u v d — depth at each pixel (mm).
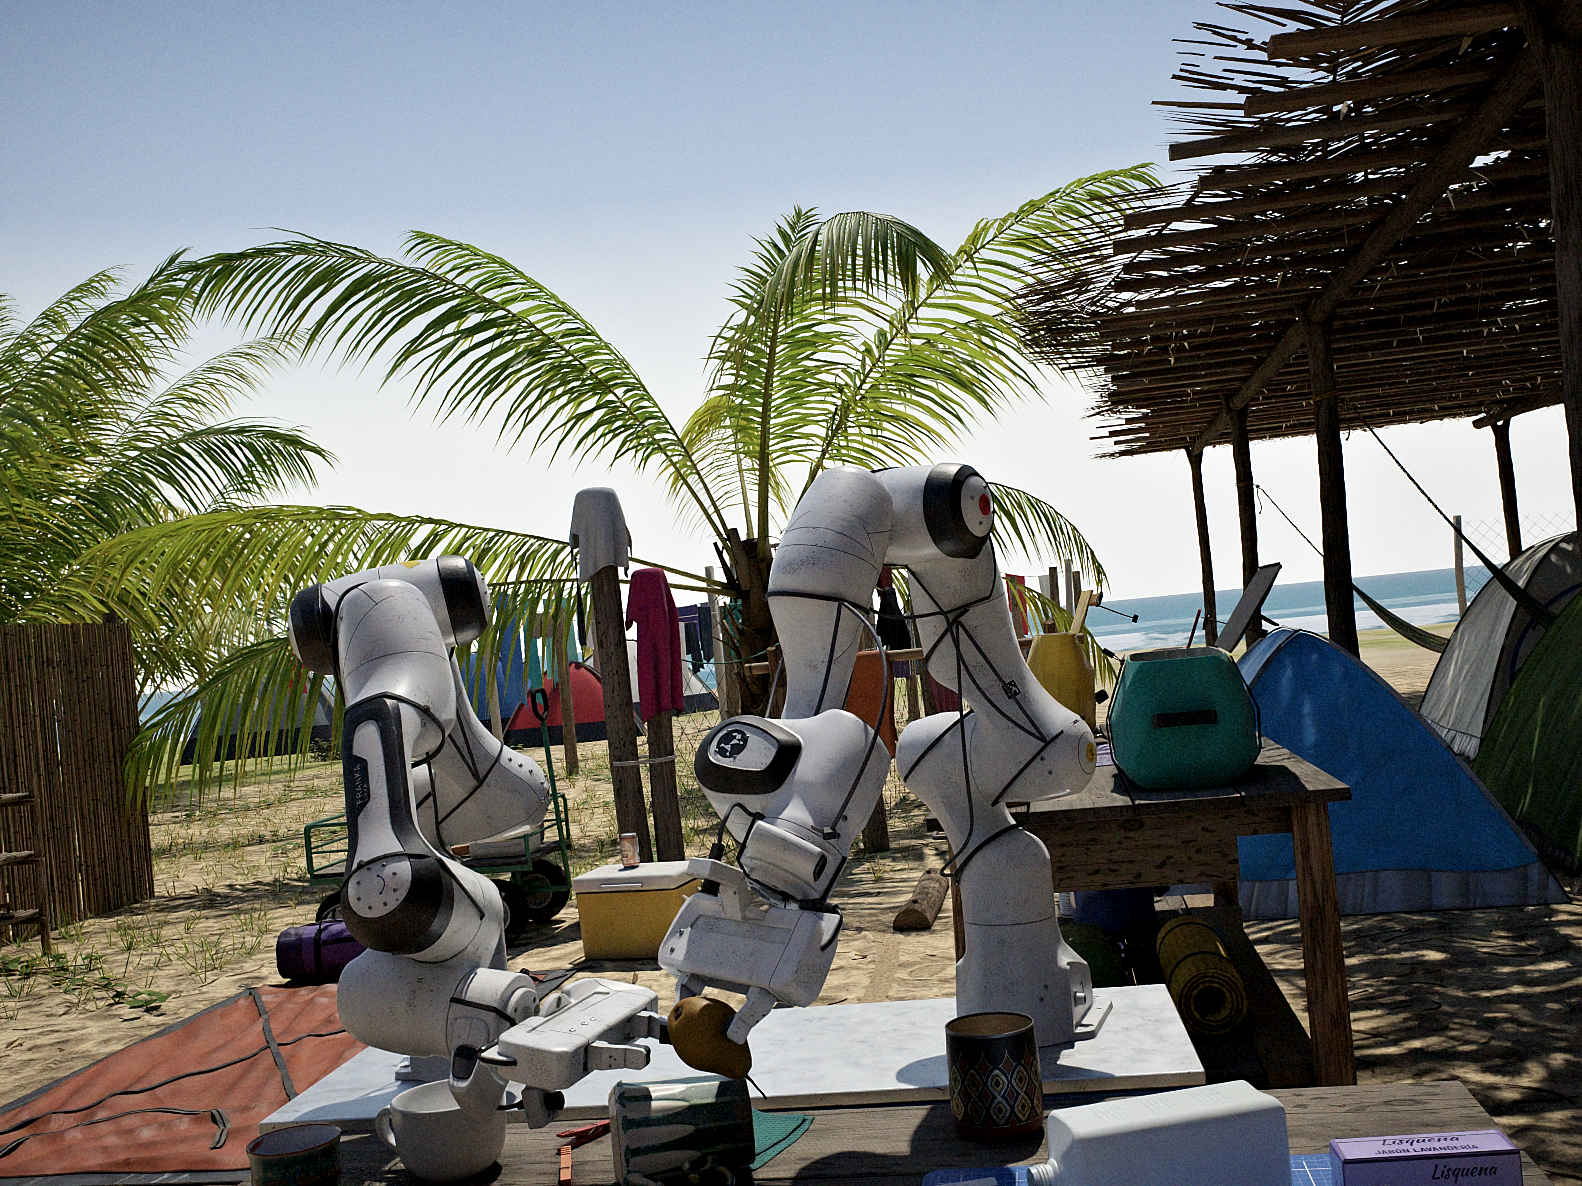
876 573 1586
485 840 1900
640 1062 1308
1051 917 1802
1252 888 5144
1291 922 5008
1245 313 8073
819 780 1395
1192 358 9373
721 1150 1411
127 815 8092
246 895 8021
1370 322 8704
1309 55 4205
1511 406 13679
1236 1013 2853
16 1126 3906
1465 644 9816
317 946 5498
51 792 7509
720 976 1336
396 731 1445
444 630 1674
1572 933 4492
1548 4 3880
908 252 6862
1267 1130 1222
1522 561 9572
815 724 1444
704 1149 1407
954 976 4717
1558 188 3854
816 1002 4568
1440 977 4159
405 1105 1551
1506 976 4106
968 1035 1471
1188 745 2703
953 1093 1490
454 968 1413
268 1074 4173
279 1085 4088
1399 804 5172
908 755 1852
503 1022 1366
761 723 1447
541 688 6179
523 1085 1808
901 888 6379
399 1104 1541
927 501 1640
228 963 6090
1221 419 11968
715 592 9646
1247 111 4496
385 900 1336
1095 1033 1782
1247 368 10134
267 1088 4058
